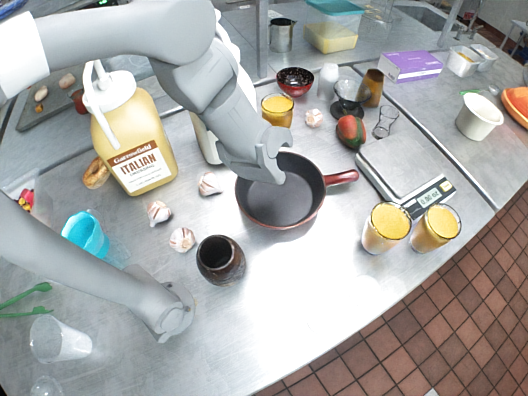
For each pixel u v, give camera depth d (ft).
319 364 3.781
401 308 4.468
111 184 1.849
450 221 1.670
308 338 1.485
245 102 1.018
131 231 1.672
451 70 3.672
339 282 1.714
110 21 0.427
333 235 1.902
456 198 2.250
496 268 5.125
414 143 2.324
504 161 2.667
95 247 1.374
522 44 14.042
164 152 1.702
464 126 2.719
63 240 0.577
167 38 0.557
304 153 2.292
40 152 1.886
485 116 2.817
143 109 1.428
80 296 1.326
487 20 15.382
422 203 2.016
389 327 4.256
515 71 4.434
